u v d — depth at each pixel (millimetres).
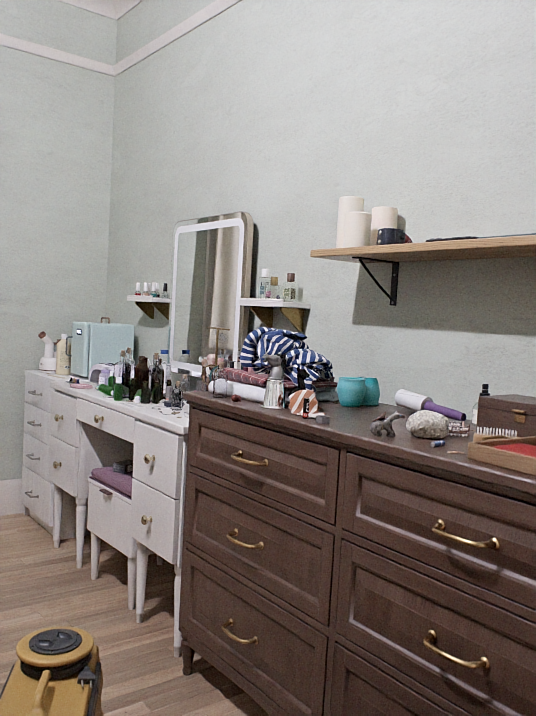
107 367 2811
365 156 2081
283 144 2412
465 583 1198
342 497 1454
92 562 2676
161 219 3155
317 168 2262
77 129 3491
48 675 1293
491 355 1715
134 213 3388
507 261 1679
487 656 1160
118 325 3206
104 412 2490
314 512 1526
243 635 1750
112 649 2147
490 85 1722
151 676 2003
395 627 1329
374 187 2049
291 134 2375
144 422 2270
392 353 1986
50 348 3326
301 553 1565
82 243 3560
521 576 1115
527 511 1099
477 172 1752
